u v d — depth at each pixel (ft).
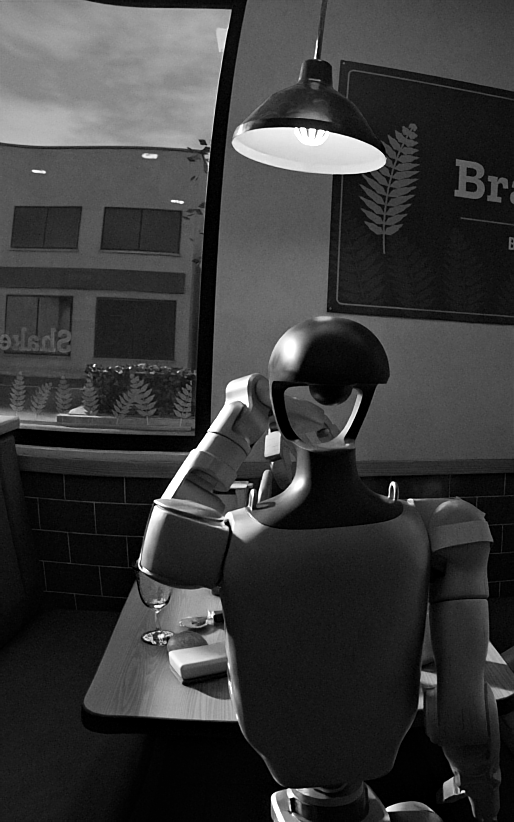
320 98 4.294
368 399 2.319
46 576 5.628
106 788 3.341
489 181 7.151
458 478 7.145
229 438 2.678
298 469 2.108
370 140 4.424
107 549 5.886
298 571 1.923
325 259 6.580
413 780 6.027
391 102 6.735
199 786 5.282
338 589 1.979
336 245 6.594
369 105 6.655
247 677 1.878
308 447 2.116
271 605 1.886
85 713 2.597
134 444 6.142
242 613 1.868
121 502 5.939
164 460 6.106
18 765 3.512
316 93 4.312
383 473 6.814
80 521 5.781
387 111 6.724
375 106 6.678
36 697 4.088
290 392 6.508
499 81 7.168
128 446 6.121
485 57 7.099
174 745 5.887
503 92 7.169
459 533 2.254
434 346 7.017
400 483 6.916
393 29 6.724
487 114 7.113
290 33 6.347
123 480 5.943
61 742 3.635
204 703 2.918
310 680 1.954
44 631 5.055
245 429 2.744
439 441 7.078
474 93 7.051
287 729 1.929
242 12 6.297
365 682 2.046
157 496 6.066
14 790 3.358
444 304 7.020
